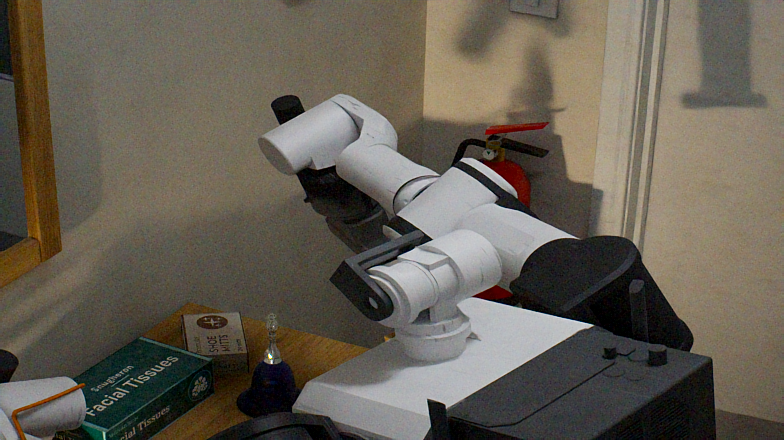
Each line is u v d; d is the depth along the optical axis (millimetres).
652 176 3274
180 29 2508
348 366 1509
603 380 1451
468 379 1468
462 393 1443
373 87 3116
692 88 3170
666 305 1687
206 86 2607
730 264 3279
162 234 2586
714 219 3255
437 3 3228
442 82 3290
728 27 3095
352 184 2030
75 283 2404
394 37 3147
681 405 1453
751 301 3292
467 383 1461
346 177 2027
